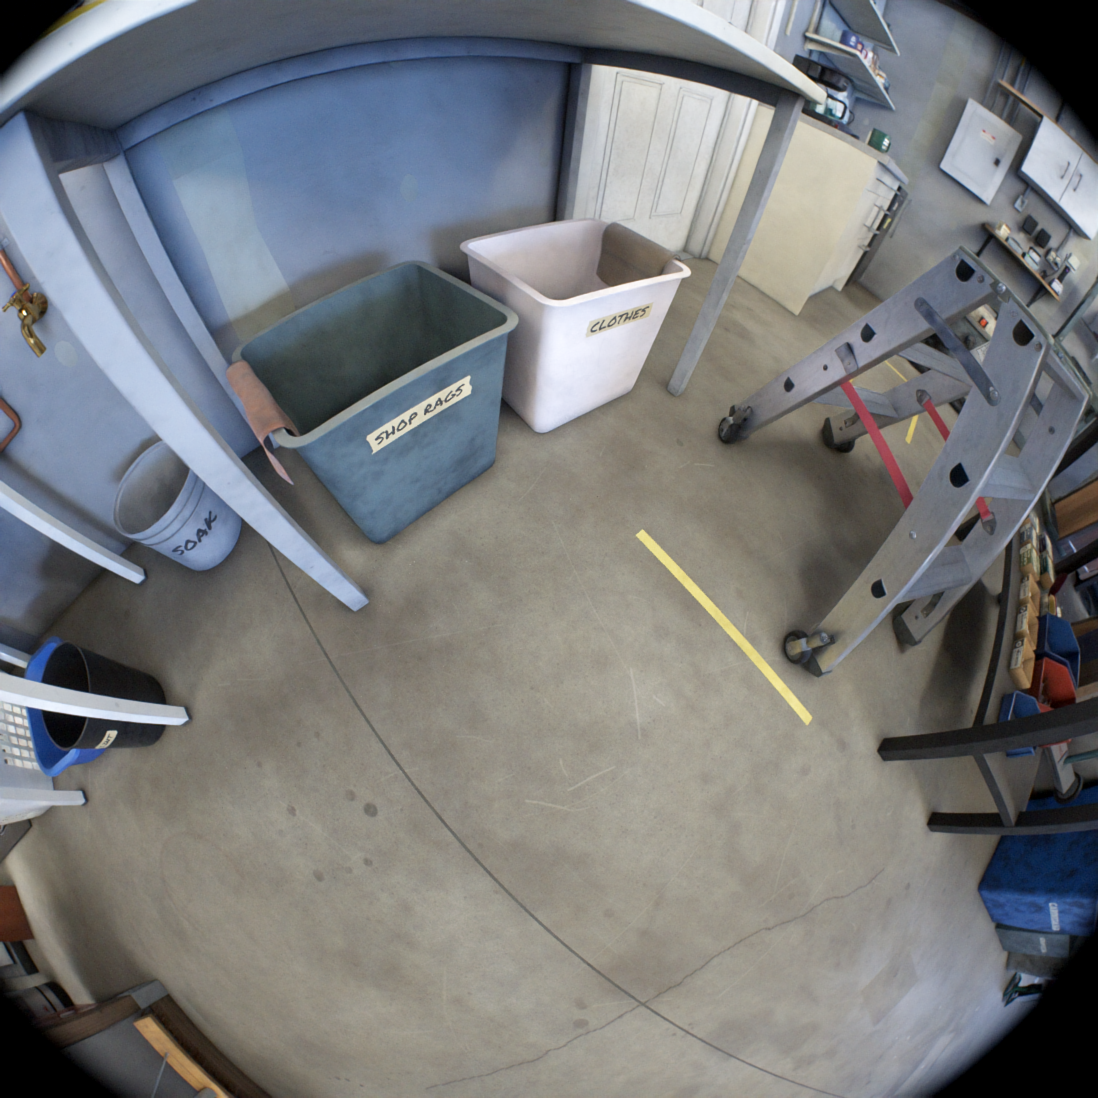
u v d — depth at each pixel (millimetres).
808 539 889
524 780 642
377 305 694
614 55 444
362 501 659
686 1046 330
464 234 854
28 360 315
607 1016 398
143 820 494
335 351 705
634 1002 414
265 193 478
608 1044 355
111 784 511
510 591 800
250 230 519
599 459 955
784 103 328
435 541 841
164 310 507
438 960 462
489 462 899
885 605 518
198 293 539
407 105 480
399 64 386
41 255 81
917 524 448
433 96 487
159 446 657
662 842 588
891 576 506
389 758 644
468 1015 398
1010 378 238
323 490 885
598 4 141
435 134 573
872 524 925
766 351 1238
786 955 431
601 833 599
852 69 541
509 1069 317
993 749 334
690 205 1319
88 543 563
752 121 888
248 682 679
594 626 776
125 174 238
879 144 605
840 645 626
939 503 401
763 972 418
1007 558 580
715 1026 354
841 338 560
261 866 511
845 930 434
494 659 739
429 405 597
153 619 710
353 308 662
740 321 1316
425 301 730
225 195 426
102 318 149
